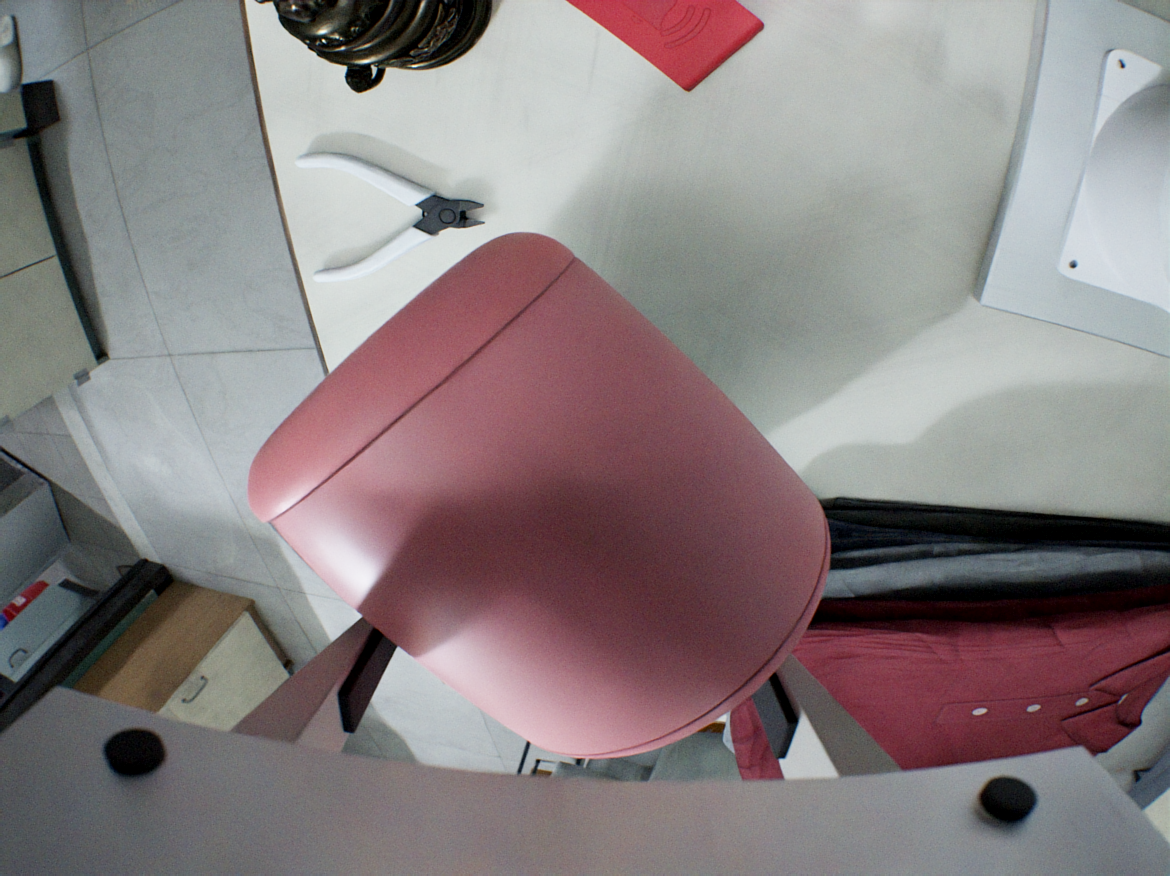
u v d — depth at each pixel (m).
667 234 0.317
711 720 0.102
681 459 0.096
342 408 0.081
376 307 0.385
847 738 0.090
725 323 0.338
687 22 0.234
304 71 0.302
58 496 2.101
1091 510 0.337
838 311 0.317
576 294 0.095
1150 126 0.167
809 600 0.106
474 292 0.085
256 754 0.051
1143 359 0.276
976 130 0.243
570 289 0.095
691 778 0.674
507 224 0.335
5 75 1.017
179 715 1.644
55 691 0.052
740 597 0.098
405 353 0.081
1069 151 0.221
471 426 0.083
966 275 0.286
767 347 0.340
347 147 0.326
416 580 0.090
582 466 0.088
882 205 0.279
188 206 1.197
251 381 1.444
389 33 0.225
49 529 2.121
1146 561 0.293
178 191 1.180
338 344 0.409
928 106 0.243
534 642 0.093
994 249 0.263
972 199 0.263
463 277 0.087
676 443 0.096
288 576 1.884
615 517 0.090
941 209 0.271
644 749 0.105
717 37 0.235
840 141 0.266
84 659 1.724
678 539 0.093
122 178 1.188
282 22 0.206
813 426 0.360
